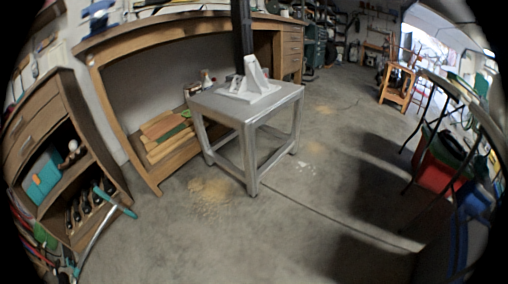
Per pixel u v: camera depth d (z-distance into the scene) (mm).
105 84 720
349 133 1201
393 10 2293
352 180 834
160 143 864
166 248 569
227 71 1675
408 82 1595
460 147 412
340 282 415
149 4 348
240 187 863
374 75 3132
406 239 458
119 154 979
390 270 371
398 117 1422
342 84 2249
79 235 400
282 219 699
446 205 467
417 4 1061
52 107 231
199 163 1022
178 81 1247
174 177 928
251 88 666
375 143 1080
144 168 673
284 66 1443
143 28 415
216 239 629
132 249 524
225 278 484
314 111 1508
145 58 907
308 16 2599
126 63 796
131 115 995
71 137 521
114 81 774
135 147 873
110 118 457
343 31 4131
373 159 946
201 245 601
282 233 643
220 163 838
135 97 972
